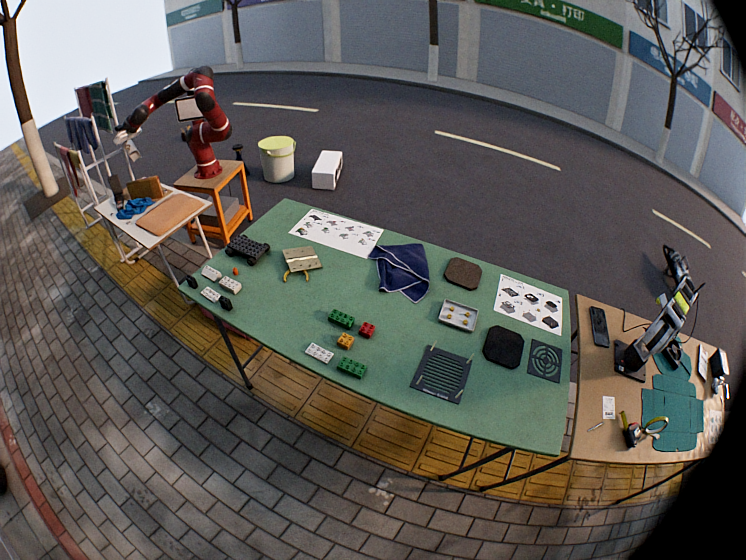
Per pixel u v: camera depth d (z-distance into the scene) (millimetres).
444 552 557
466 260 917
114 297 1816
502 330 681
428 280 838
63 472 776
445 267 915
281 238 1084
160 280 1954
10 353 1295
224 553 637
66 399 1145
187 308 1757
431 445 1014
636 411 317
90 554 434
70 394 1178
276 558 632
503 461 845
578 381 497
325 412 1218
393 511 784
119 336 1557
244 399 1283
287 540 709
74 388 1216
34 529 389
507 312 736
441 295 825
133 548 556
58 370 1289
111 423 1094
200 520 760
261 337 757
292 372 1407
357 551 648
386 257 943
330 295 863
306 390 1322
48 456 821
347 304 832
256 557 632
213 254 2154
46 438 905
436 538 629
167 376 1367
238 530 739
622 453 250
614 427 328
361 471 964
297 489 913
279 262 985
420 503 794
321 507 838
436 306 795
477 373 606
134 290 1874
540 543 391
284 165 2858
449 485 830
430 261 943
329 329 768
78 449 919
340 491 894
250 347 1535
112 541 551
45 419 998
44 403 1080
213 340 1572
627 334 531
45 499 592
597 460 285
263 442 1102
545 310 710
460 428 501
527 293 777
